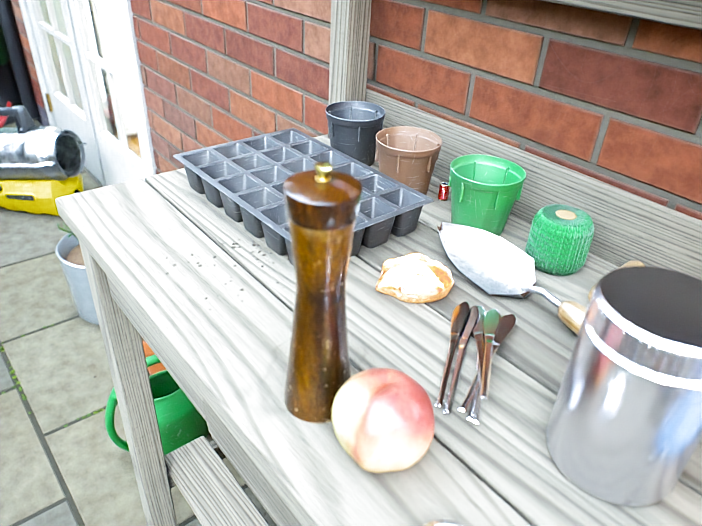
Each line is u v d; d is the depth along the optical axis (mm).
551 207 731
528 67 811
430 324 636
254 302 653
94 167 2838
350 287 687
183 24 1596
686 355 372
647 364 386
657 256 718
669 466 429
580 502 458
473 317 638
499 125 880
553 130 812
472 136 885
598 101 748
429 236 798
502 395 551
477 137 879
